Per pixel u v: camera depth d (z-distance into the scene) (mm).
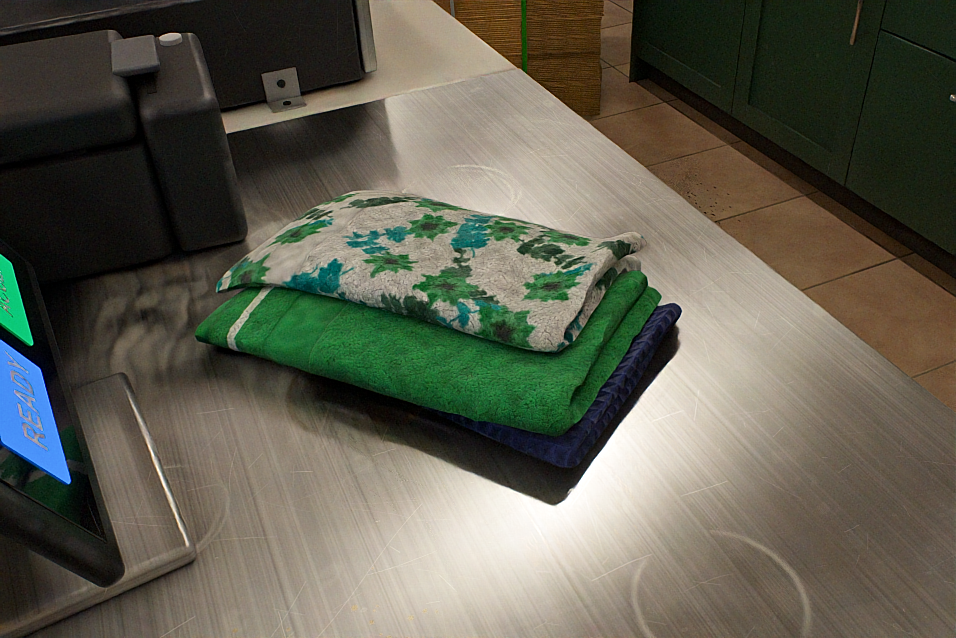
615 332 512
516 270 526
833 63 2134
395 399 507
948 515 425
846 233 2231
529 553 419
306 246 551
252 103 837
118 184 582
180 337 562
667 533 424
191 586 414
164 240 616
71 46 624
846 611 387
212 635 393
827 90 2178
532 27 2650
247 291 557
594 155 724
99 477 454
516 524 433
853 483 443
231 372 532
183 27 766
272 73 817
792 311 553
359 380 492
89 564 327
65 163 563
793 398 492
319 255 540
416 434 484
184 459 478
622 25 3430
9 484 306
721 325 545
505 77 856
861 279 2078
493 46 2681
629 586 402
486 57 898
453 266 532
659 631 384
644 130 2727
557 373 466
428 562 418
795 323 543
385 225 572
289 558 423
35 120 543
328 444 481
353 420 495
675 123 2754
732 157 2567
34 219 576
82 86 567
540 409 447
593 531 427
